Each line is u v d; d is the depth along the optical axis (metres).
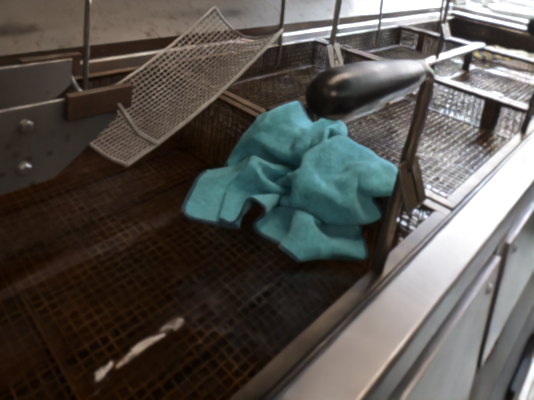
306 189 0.505
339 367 0.275
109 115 0.419
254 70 1.037
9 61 0.657
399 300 0.332
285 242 0.476
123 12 0.838
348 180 0.517
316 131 0.606
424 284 0.351
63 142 0.391
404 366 0.301
